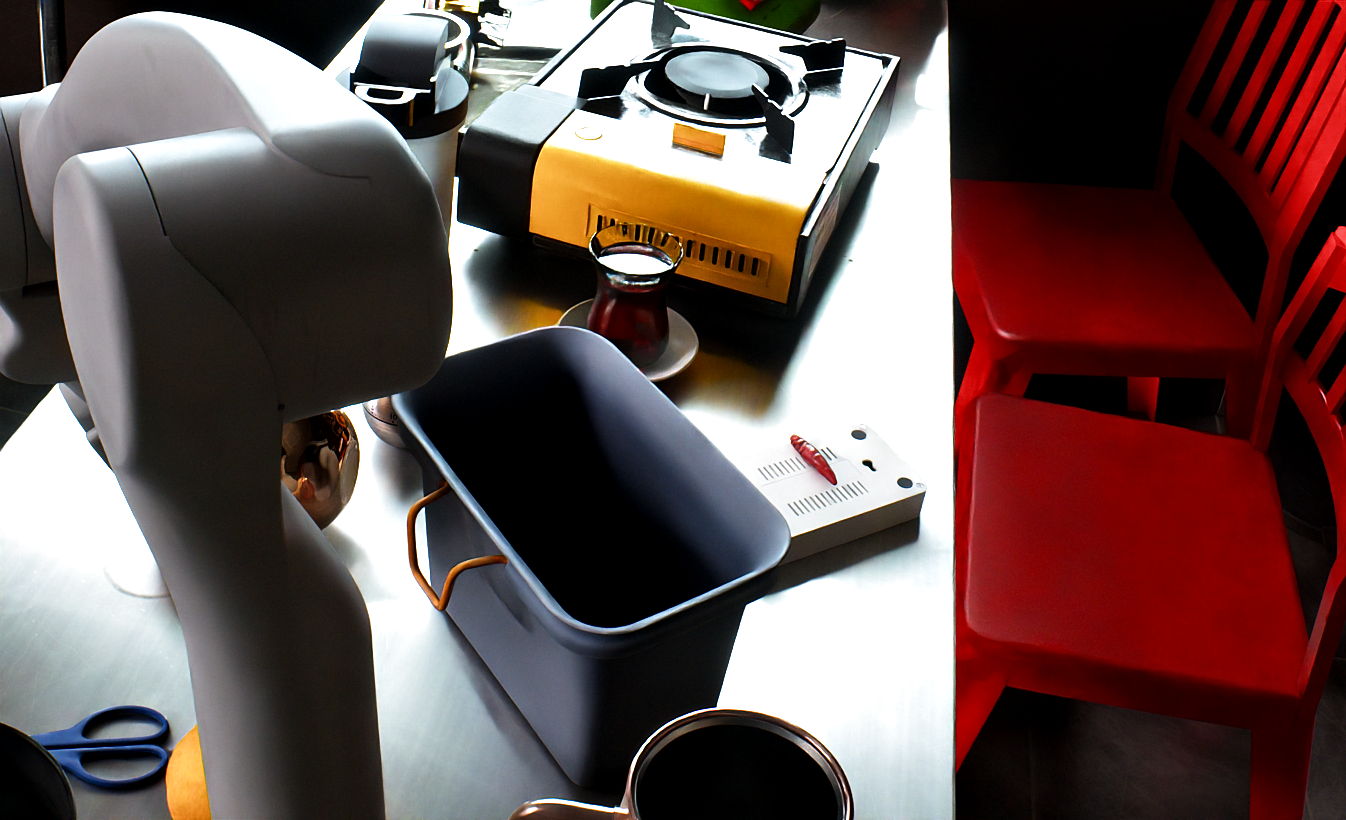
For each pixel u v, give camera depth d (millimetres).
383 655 780
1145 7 2160
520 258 1153
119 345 278
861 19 1665
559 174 1110
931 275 1200
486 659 774
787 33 1386
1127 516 1514
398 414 755
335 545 851
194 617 323
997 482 1538
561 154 1116
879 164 1362
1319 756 1748
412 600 820
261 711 331
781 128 1189
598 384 823
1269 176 1908
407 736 733
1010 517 1492
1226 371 1822
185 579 317
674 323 1075
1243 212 2259
